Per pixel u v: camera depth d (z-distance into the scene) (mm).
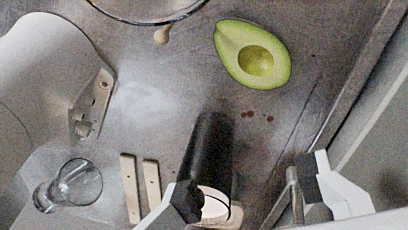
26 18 326
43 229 1290
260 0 287
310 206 292
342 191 98
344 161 242
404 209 74
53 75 298
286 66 290
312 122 324
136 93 394
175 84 374
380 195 179
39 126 281
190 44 333
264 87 311
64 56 316
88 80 338
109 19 326
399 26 218
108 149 485
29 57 284
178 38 330
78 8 322
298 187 225
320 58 318
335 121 286
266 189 465
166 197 142
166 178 512
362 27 239
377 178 187
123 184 550
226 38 287
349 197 94
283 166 400
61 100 302
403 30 212
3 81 252
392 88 191
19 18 341
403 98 176
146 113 415
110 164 513
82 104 362
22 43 291
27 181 620
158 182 512
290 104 366
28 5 327
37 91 277
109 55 359
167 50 343
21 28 311
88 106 399
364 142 216
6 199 2798
